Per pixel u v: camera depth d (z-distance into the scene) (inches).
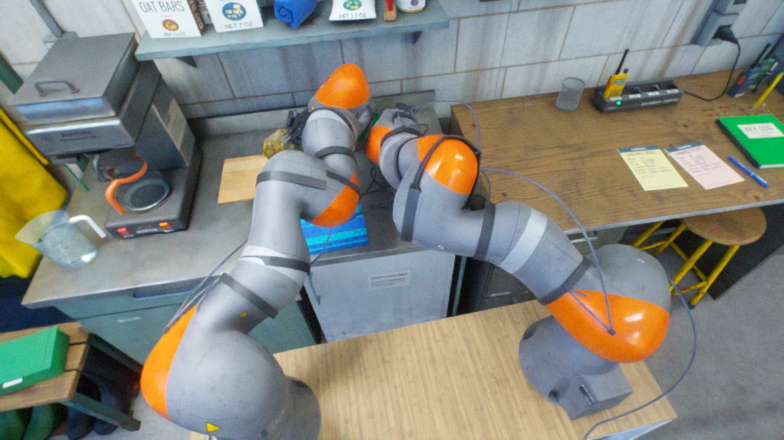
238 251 47.36
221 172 55.94
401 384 41.68
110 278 45.65
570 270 28.88
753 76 59.60
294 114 50.98
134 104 41.39
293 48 53.39
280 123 61.05
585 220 48.42
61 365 53.74
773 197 49.62
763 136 55.44
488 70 60.40
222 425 25.68
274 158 33.38
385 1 48.56
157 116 46.50
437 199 30.00
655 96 60.02
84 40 43.36
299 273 31.39
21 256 52.05
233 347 27.18
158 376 26.38
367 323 65.25
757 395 67.69
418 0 45.47
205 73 54.21
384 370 42.64
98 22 47.65
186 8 42.28
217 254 47.20
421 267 54.58
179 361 26.28
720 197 49.92
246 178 54.76
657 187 51.27
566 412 39.31
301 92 58.48
